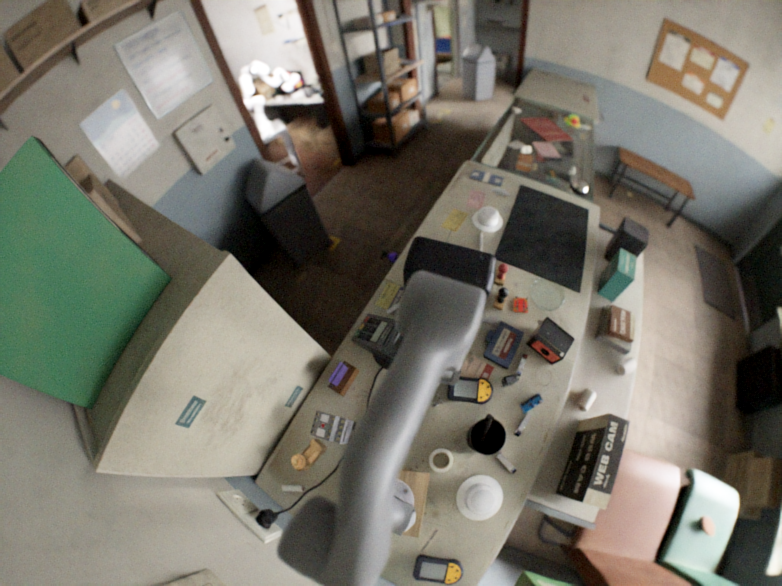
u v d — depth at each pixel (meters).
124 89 0.732
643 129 1.662
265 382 0.523
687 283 1.626
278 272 2.156
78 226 0.201
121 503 0.205
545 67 1.790
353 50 1.949
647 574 0.438
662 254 1.800
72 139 0.611
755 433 0.827
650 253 1.822
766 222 1.107
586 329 0.774
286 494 0.558
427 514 0.513
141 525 0.202
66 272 0.200
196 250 0.395
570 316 0.702
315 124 3.180
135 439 0.262
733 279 1.538
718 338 1.338
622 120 1.741
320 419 0.539
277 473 0.586
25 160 0.104
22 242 0.131
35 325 0.166
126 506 0.209
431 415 0.629
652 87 1.318
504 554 0.921
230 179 1.636
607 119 1.833
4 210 0.097
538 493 0.570
